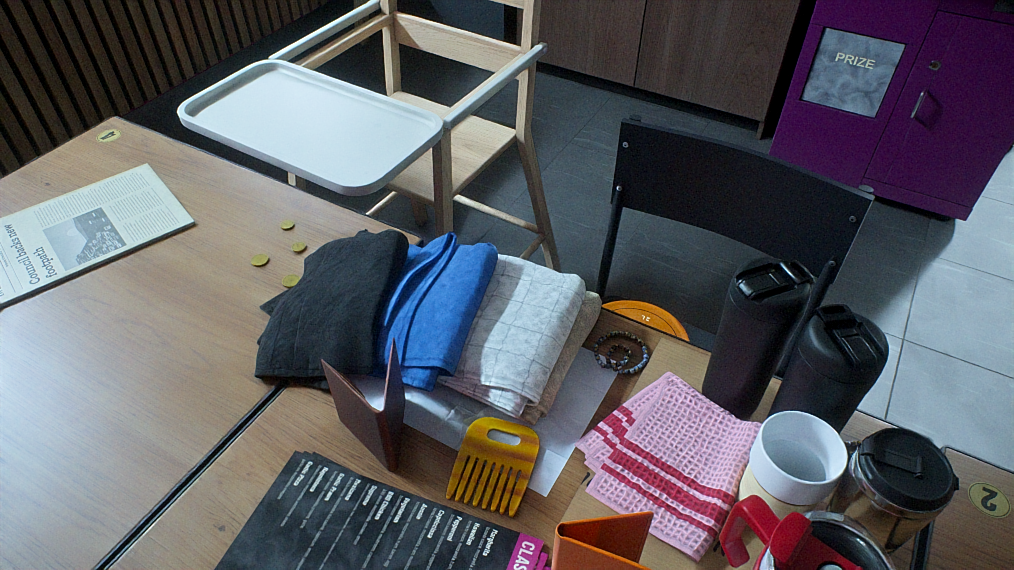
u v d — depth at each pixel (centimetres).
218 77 272.1
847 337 64.4
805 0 227.7
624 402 84.2
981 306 196.7
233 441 80.5
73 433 81.2
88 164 119.2
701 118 267.0
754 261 71.7
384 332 85.5
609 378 86.7
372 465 78.2
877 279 204.5
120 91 236.8
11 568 70.0
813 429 68.6
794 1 219.3
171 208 109.7
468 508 74.5
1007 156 248.6
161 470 77.8
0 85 205.2
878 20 193.3
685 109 269.0
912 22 189.4
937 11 185.6
